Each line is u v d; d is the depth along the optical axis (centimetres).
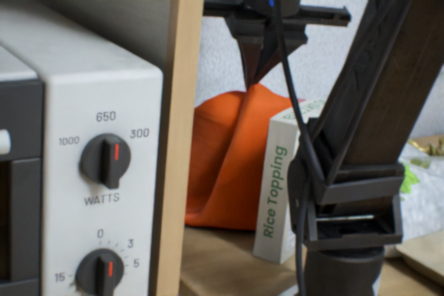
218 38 97.1
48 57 56.3
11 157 52.3
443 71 117.8
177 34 57.4
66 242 56.4
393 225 65.9
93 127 54.7
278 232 77.5
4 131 47.8
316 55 105.6
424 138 118.2
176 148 60.4
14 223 53.9
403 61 55.8
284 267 77.9
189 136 60.7
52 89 52.3
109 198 57.1
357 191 62.6
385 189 63.7
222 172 83.0
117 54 58.6
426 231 82.8
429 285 76.9
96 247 57.8
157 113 57.0
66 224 56.0
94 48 59.7
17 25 64.5
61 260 56.7
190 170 89.5
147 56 61.3
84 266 57.0
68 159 54.5
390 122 59.8
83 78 53.3
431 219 83.4
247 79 84.2
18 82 51.2
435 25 54.2
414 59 55.9
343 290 64.6
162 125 60.4
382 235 65.1
